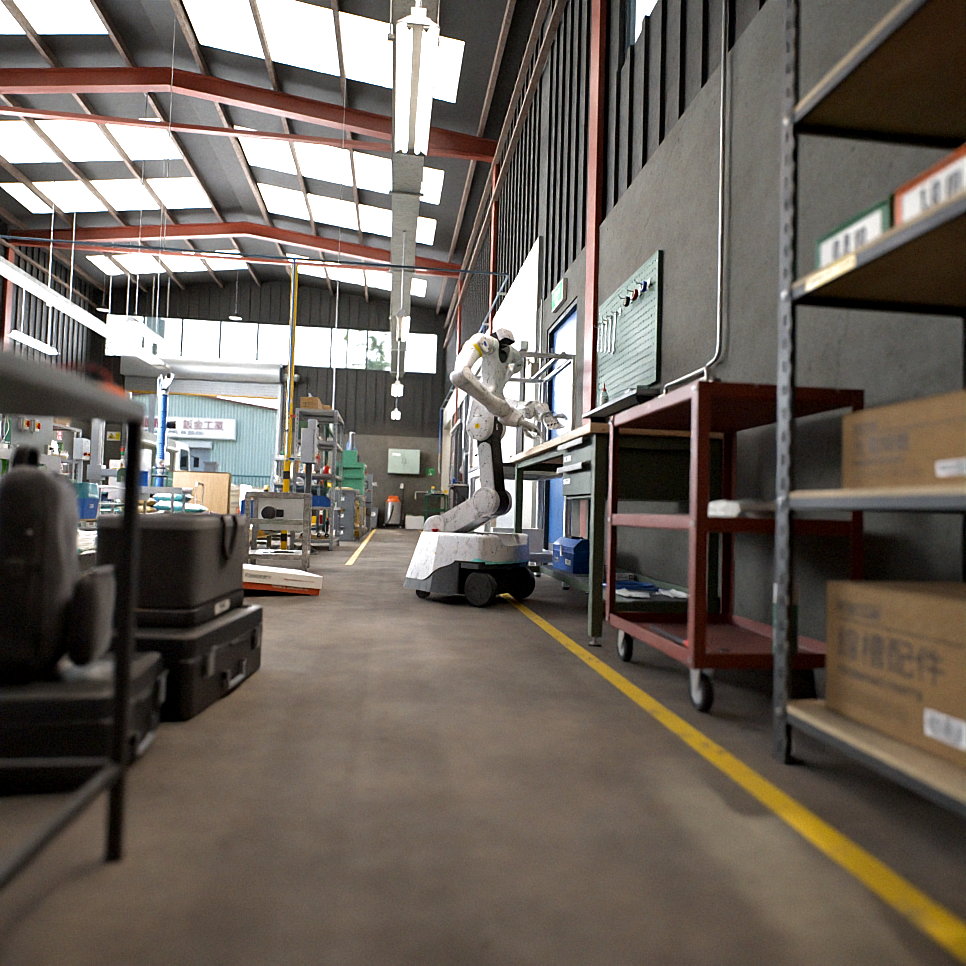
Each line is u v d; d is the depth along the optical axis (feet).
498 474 12.829
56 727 3.916
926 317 5.720
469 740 5.039
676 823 3.773
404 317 27.493
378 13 25.404
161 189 41.800
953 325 5.440
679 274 10.777
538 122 22.766
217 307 58.711
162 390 44.405
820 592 6.997
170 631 5.457
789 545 4.937
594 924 2.822
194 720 5.319
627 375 12.804
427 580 12.505
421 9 10.914
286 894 2.975
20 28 27.700
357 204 40.955
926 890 3.158
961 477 3.723
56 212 42.411
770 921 2.879
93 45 28.891
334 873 3.157
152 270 54.738
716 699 6.375
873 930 2.836
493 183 32.193
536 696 6.299
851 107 4.819
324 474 26.389
